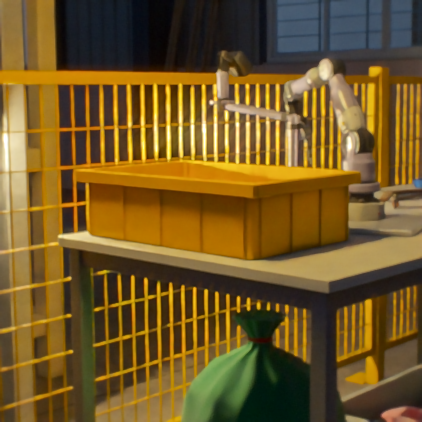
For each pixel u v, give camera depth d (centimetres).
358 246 212.9
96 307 486.1
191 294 515.4
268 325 225.3
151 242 216.5
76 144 1079.4
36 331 359.7
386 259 196.2
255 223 194.8
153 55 942.3
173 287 534.4
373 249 208.7
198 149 941.8
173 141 964.1
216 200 200.6
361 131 245.8
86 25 1072.6
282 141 864.5
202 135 936.0
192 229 206.6
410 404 300.2
